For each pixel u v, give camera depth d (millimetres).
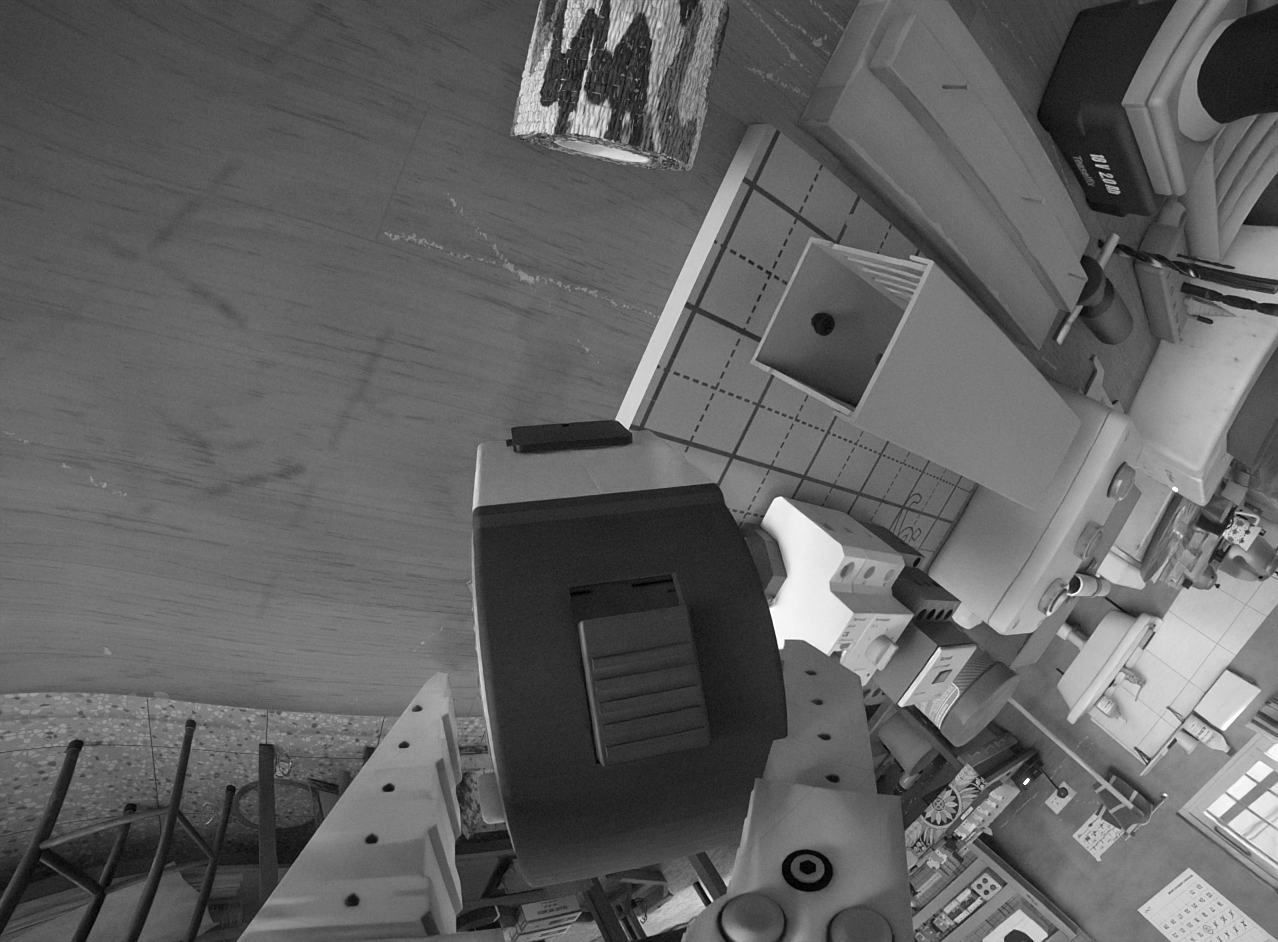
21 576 135
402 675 233
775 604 253
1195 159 230
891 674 254
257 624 189
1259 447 526
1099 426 323
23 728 845
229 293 138
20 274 106
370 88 130
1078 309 326
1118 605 2099
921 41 167
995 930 2000
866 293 234
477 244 168
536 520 91
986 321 190
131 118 103
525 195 167
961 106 189
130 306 123
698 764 78
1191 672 1771
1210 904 1555
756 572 88
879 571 250
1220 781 1634
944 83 180
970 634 508
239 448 159
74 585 145
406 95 136
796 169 193
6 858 951
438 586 221
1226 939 1515
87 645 155
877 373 175
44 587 140
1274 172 393
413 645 228
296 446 169
